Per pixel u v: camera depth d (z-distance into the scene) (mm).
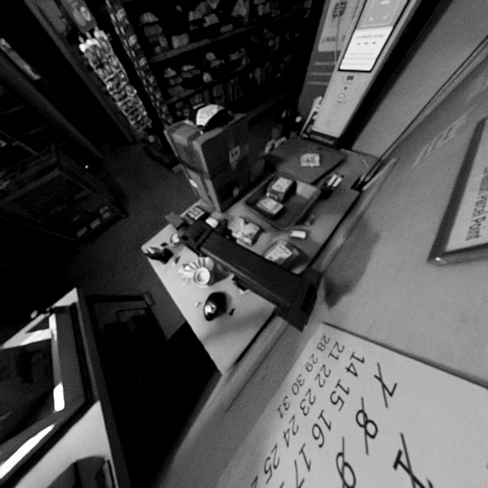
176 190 2118
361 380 118
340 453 95
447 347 91
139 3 1299
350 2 543
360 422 99
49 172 1239
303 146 904
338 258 383
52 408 352
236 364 474
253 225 670
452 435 66
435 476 62
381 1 443
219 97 2054
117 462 301
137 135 3136
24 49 2959
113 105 2823
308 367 182
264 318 493
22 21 2777
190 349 950
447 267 126
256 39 1924
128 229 1852
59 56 3297
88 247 1802
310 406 140
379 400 99
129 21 1111
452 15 537
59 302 527
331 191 692
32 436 258
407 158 474
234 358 448
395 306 143
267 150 962
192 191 2041
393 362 108
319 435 114
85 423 336
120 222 1952
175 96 1681
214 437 252
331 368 152
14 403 303
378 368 114
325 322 228
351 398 115
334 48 653
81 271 1616
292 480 107
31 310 1447
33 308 1456
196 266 564
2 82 1667
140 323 914
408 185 319
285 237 644
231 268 201
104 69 1156
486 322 84
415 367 95
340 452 96
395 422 85
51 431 308
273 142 977
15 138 1986
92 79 2436
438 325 103
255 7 1720
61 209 1725
